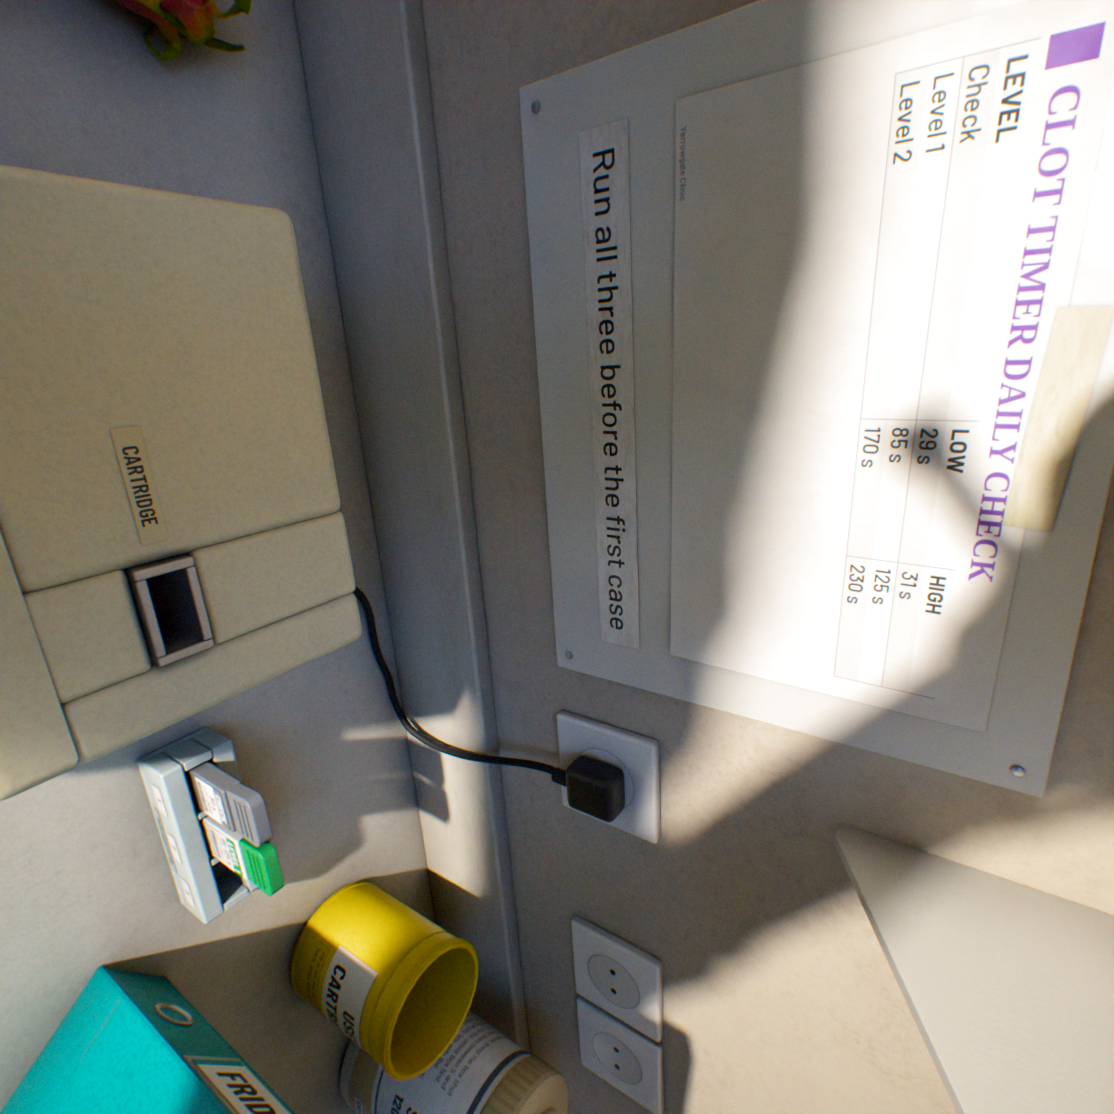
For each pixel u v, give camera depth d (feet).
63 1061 1.197
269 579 0.971
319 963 1.617
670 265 1.100
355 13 1.271
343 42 1.308
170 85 1.193
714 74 0.977
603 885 1.689
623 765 1.482
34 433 0.715
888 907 1.047
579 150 1.133
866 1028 1.342
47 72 1.048
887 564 1.035
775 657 1.194
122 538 0.800
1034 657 0.957
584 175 1.139
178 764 1.270
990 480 0.922
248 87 1.307
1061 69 0.763
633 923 1.665
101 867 1.274
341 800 1.749
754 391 1.076
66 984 1.250
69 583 0.765
